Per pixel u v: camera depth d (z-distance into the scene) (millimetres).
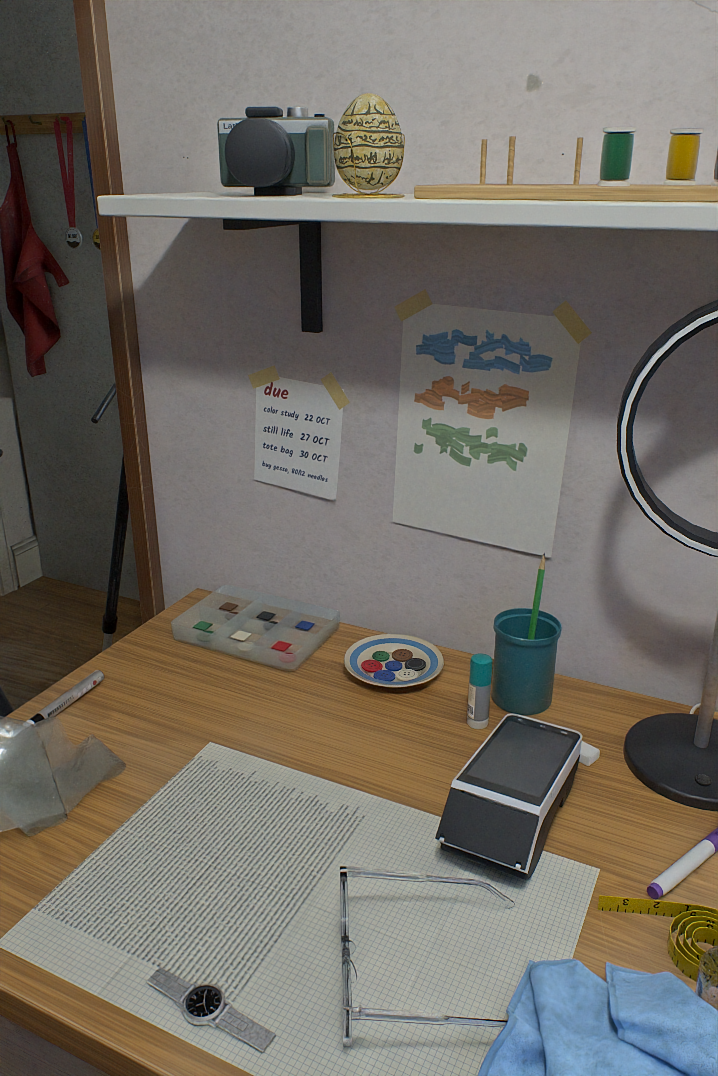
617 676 1055
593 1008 620
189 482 1252
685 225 671
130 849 790
